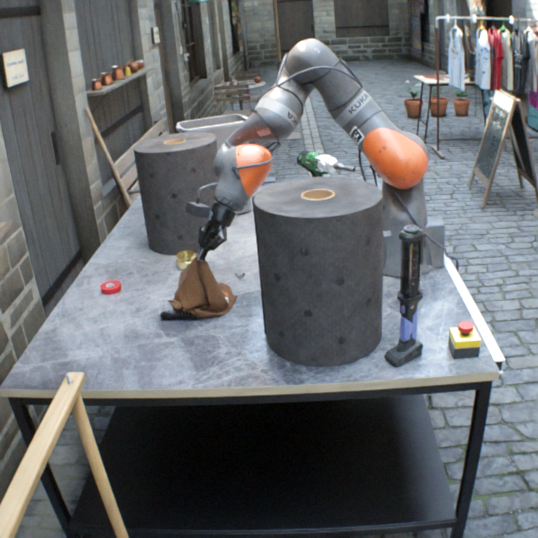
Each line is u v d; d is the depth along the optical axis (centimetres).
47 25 281.7
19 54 251.1
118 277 204.8
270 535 165.4
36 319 242.2
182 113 616.4
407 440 194.7
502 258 371.0
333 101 172.9
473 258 375.7
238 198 168.6
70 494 212.2
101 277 206.0
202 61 795.2
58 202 305.9
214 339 161.7
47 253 288.5
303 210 133.2
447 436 226.0
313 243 131.5
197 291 172.2
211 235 171.0
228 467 191.2
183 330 167.5
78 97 303.6
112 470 192.7
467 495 155.5
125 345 162.3
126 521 170.7
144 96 463.3
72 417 257.8
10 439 207.6
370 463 186.7
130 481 187.4
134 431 211.7
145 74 455.5
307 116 874.0
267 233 137.5
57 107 301.0
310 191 146.0
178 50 596.1
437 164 583.7
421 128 744.6
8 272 219.8
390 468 183.4
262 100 171.3
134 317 176.9
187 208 169.0
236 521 168.8
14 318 222.1
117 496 181.0
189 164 204.8
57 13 279.0
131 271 208.5
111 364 153.8
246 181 167.5
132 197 354.1
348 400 218.8
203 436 206.8
